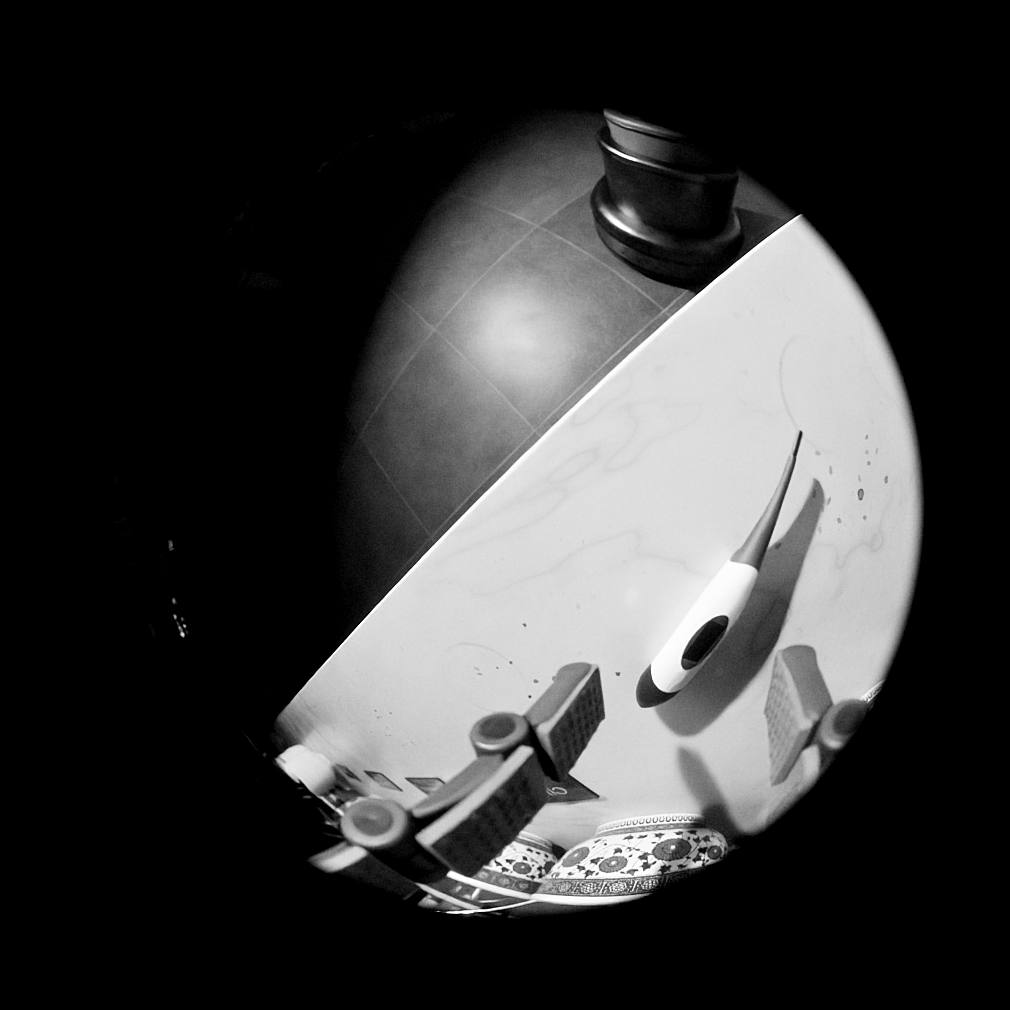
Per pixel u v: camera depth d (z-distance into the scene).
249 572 1.942
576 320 0.806
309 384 1.331
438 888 0.218
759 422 0.074
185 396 1.346
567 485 0.105
